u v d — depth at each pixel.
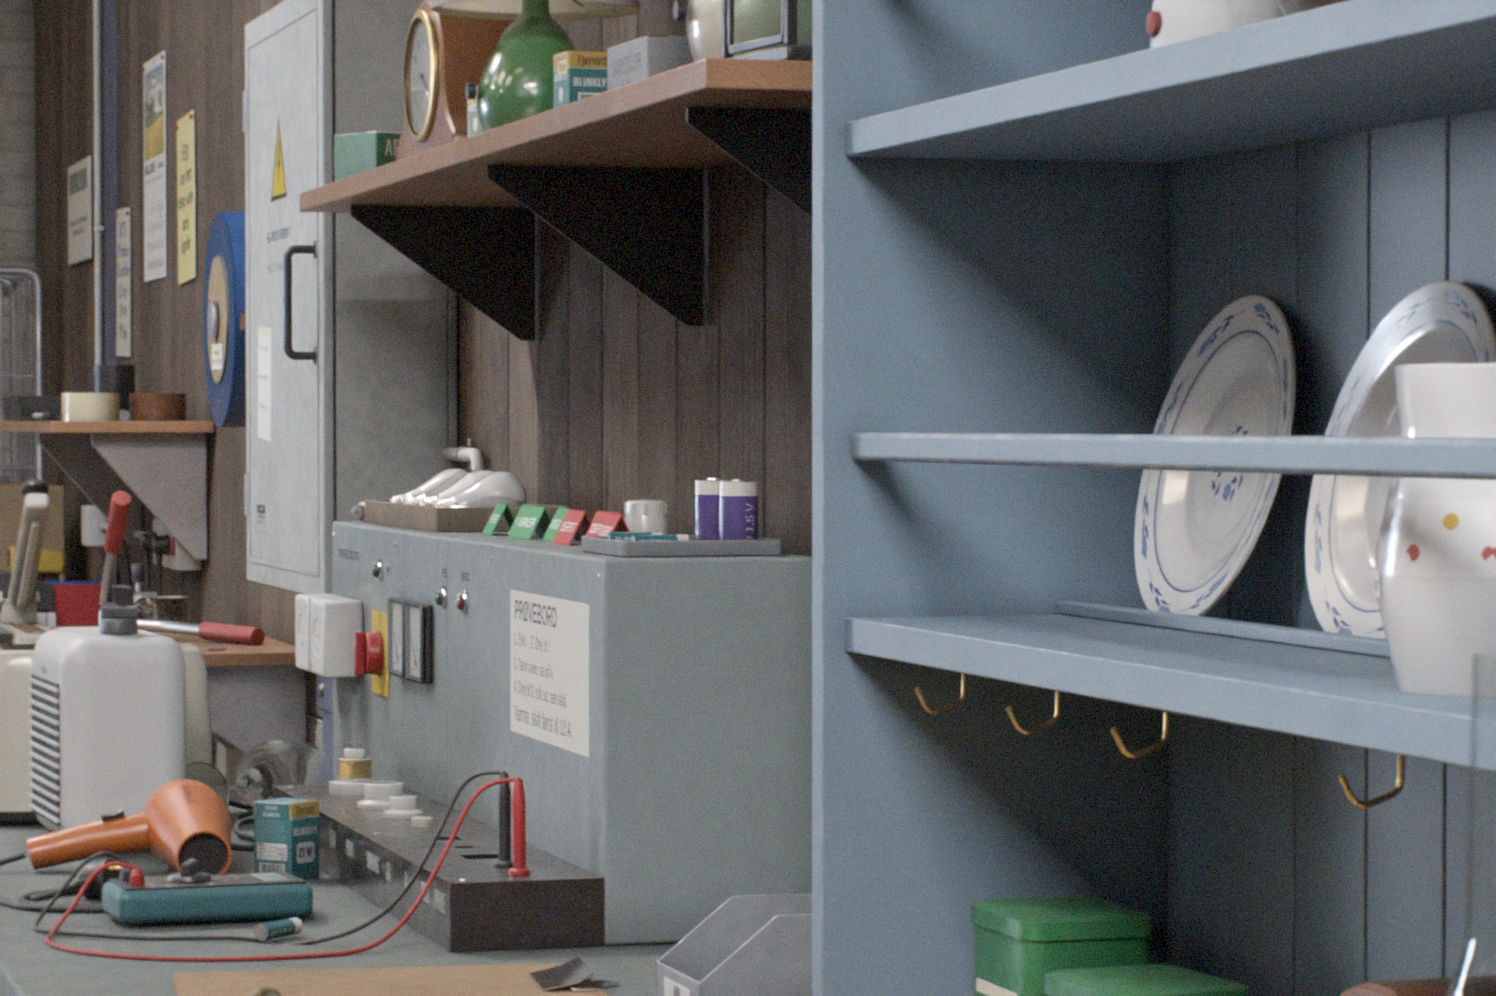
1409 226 2.198
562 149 3.414
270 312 5.097
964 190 2.500
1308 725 1.806
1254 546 2.410
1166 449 1.976
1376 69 1.862
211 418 6.743
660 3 3.841
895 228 2.488
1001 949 2.423
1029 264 2.514
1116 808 2.541
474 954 3.215
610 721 3.257
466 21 4.109
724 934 2.911
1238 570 2.305
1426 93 1.998
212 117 6.705
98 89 8.169
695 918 3.282
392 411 4.749
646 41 3.230
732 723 3.286
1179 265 2.521
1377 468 1.740
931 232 2.495
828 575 2.482
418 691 4.005
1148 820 2.547
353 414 4.736
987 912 2.442
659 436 3.858
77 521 8.719
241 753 6.457
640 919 3.268
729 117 2.957
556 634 3.414
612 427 4.040
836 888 2.489
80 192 8.524
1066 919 2.388
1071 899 2.482
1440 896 2.168
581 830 3.333
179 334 7.118
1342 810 2.290
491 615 3.668
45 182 9.294
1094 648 2.143
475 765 3.742
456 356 4.770
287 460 4.978
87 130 8.476
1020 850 2.523
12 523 8.379
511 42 3.754
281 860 3.724
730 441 3.614
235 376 6.006
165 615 6.284
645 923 3.270
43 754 4.023
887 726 2.496
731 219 3.605
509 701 3.598
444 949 3.245
